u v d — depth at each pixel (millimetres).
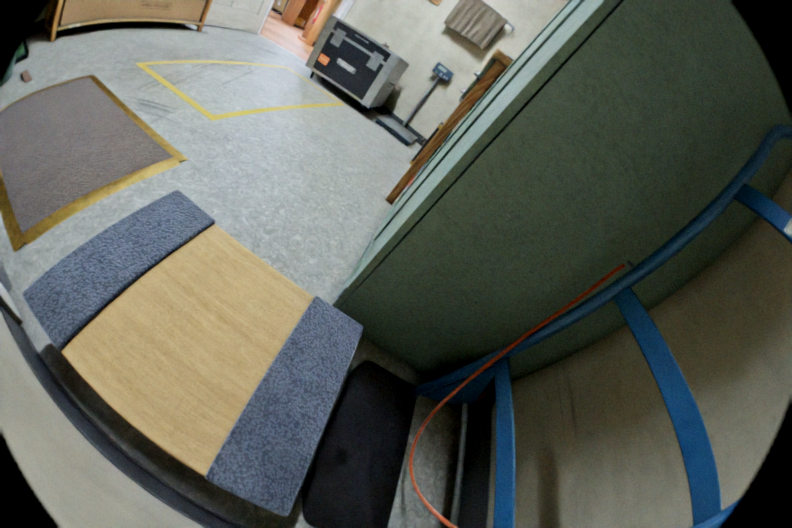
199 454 233
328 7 2989
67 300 203
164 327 302
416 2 1787
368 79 1865
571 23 294
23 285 188
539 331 403
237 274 440
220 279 412
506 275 444
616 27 183
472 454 559
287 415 334
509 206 372
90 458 117
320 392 390
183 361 295
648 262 273
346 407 505
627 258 353
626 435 292
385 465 459
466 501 460
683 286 337
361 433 483
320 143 1240
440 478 503
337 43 1722
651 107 221
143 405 223
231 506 265
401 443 515
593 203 327
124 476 151
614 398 360
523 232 389
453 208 400
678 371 169
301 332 442
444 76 2104
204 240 434
